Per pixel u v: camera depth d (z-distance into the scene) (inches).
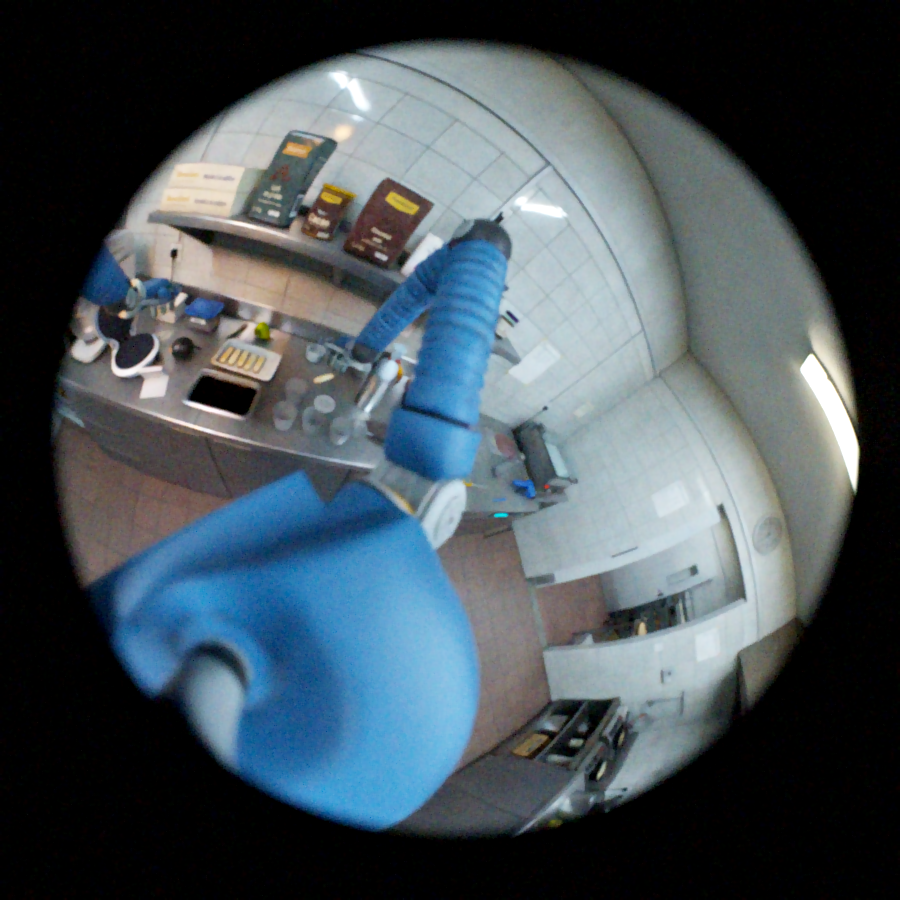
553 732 31.60
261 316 27.38
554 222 23.87
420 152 13.82
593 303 37.57
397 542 6.36
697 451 46.32
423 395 10.42
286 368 28.84
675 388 54.25
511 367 51.07
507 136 11.86
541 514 88.21
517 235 26.08
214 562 4.14
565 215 22.59
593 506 72.07
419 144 12.70
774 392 15.42
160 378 13.07
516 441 69.99
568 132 9.52
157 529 19.82
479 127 10.74
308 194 15.01
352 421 32.59
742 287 12.29
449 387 10.32
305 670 3.10
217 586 2.96
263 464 26.47
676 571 85.05
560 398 64.13
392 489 10.63
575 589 101.70
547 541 82.62
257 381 23.05
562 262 30.13
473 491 44.24
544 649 66.68
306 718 2.07
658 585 90.63
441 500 10.38
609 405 72.19
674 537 49.24
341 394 33.71
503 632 63.12
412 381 11.12
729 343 25.84
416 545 6.94
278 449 23.12
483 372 11.83
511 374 52.75
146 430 13.19
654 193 14.45
